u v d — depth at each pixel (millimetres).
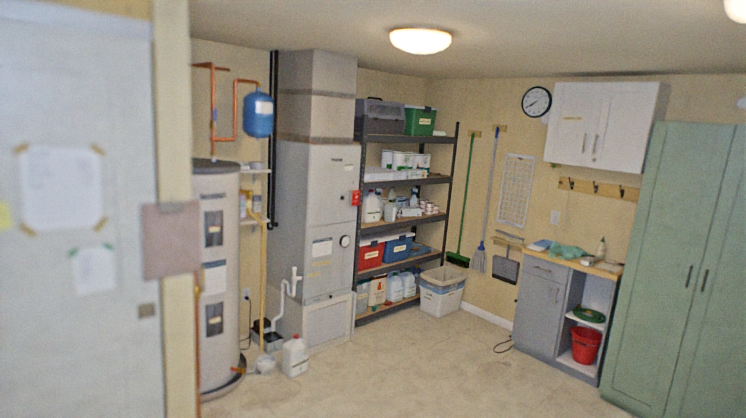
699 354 2449
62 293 1496
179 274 1741
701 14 1396
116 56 1460
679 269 2483
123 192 1561
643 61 2347
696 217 2401
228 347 2701
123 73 1485
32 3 1283
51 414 1550
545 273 3190
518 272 3720
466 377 3076
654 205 2547
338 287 3257
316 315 3175
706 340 2418
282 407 2624
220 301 2580
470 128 3951
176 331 1791
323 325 3236
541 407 2806
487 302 3987
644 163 2725
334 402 2704
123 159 1539
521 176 3617
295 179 2991
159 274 1687
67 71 1376
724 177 2287
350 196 3121
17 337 1433
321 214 2998
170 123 1607
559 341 3178
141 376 1746
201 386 2623
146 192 1615
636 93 2693
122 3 1436
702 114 2672
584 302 3313
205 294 2507
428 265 4493
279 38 2484
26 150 1347
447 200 4212
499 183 3779
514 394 2921
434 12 1626
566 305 3116
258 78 3067
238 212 2628
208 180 2375
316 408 2637
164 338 1771
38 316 1462
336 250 3165
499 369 3208
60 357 1532
